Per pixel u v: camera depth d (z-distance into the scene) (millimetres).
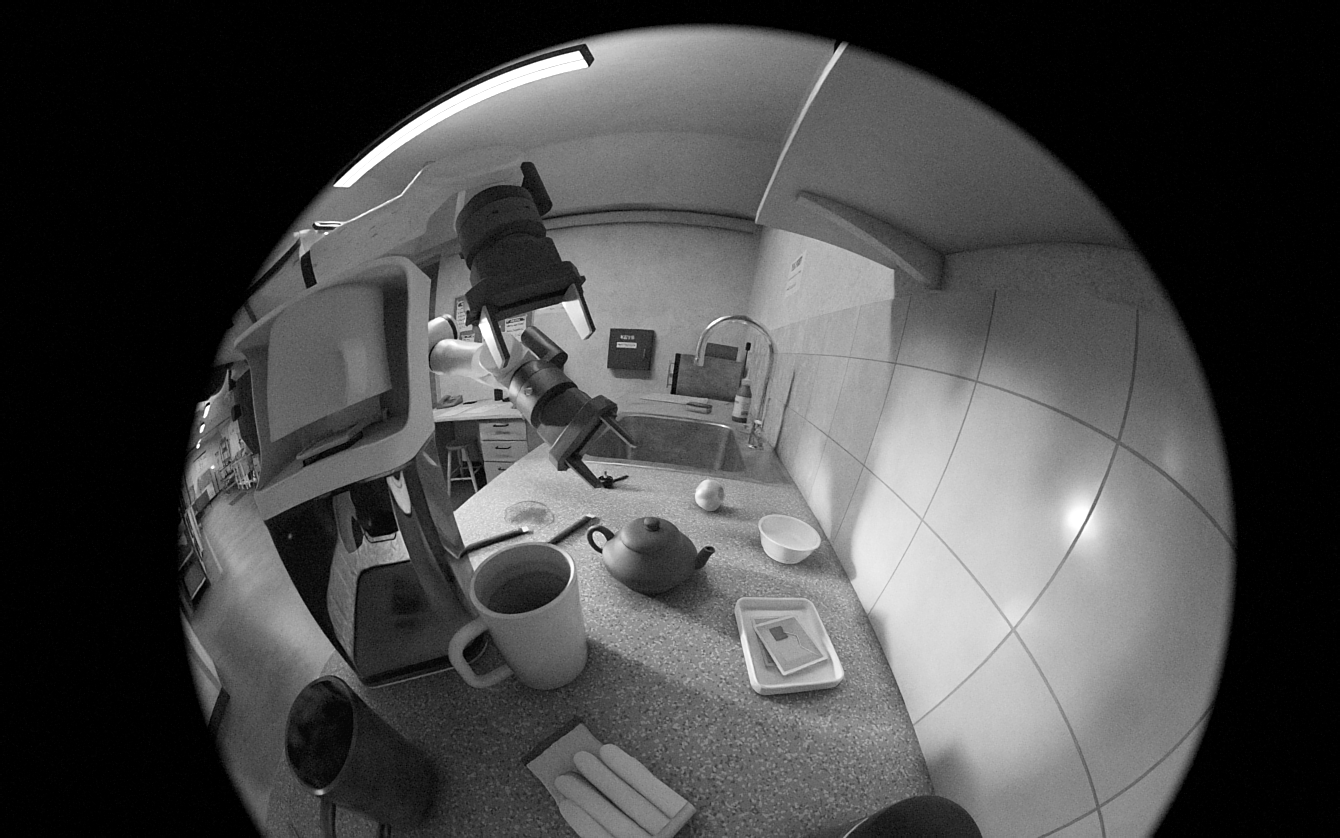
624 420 979
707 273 1661
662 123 626
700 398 1520
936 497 246
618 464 604
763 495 584
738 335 1956
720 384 1624
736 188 1119
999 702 140
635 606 311
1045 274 66
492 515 401
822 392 537
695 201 1197
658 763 188
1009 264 96
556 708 207
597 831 122
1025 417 134
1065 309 63
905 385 287
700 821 157
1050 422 112
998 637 158
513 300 193
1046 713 97
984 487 185
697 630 299
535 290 191
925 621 245
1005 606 156
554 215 1203
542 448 648
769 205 198
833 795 176
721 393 1655
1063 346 80
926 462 261
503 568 210
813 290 590
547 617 174
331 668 140
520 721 189
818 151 84
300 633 672
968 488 204
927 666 229
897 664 273
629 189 1096
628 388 2193
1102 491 76
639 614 304
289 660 519
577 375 2100
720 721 224
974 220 83
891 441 323
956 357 198
